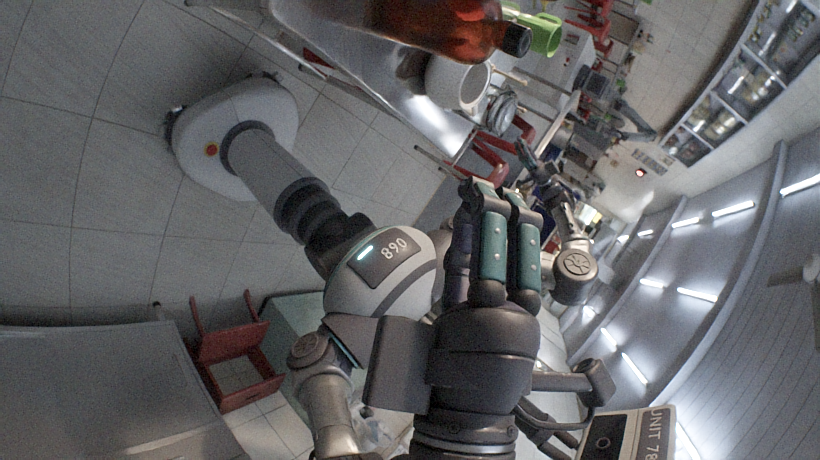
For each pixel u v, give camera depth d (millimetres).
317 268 584
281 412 1445
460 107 475
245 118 734
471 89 522
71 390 446
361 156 1622
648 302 4236
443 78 432
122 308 915
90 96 475
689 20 1691
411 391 86
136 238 853
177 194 917
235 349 1345
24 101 258
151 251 935
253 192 675
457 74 421
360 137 1519
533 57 1879
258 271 1527
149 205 840
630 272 6231
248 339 1389
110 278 814
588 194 9724
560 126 1565
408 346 92
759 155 2087
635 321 4282
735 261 2194
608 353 4480
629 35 2702
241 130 732
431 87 454
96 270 745
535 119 3660
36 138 357
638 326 4042
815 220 772
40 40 209
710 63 1910
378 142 1655
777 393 660
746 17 894
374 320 442
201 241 1122
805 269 694
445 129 639
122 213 760
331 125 1319
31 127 323
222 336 1209
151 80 620
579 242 509
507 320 82
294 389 370
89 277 725
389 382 86
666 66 2630
